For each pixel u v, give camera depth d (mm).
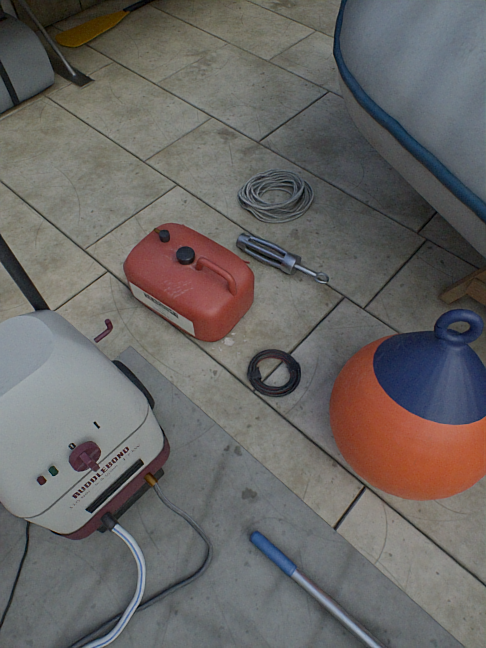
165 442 1033
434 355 874
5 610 995
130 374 1120
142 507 1113
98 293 1461
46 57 1941
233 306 1286
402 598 1012
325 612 998
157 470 1070
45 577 1034
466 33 875
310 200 1656
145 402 868
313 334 1380
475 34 870
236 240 1581
